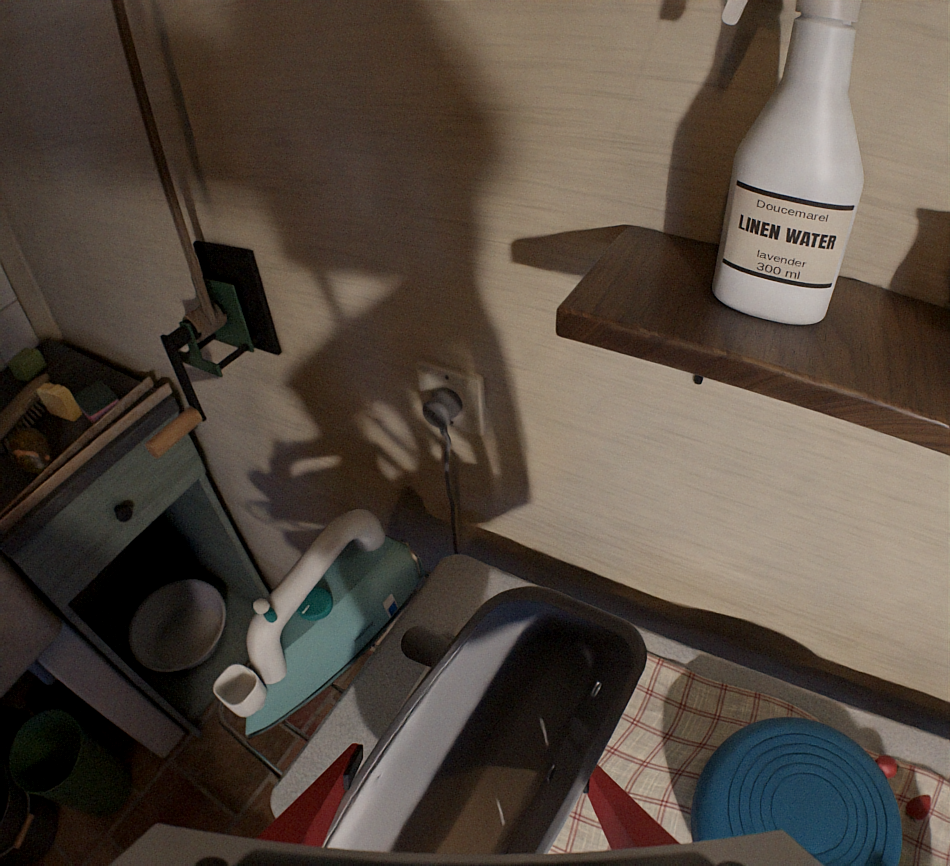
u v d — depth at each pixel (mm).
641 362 520
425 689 193
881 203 331
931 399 271
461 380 640
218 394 992
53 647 967
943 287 338
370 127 502
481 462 730
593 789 177
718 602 667
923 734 498
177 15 513
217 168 635
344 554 671
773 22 298
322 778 174
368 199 558
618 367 537
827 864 375
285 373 834
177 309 887
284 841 127
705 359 318
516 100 422
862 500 478
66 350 1189
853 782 429
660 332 326
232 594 1605
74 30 597
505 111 432
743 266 318
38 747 1157
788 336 319
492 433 686
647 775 514
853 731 516
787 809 417
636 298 355
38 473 869
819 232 283
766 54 313
